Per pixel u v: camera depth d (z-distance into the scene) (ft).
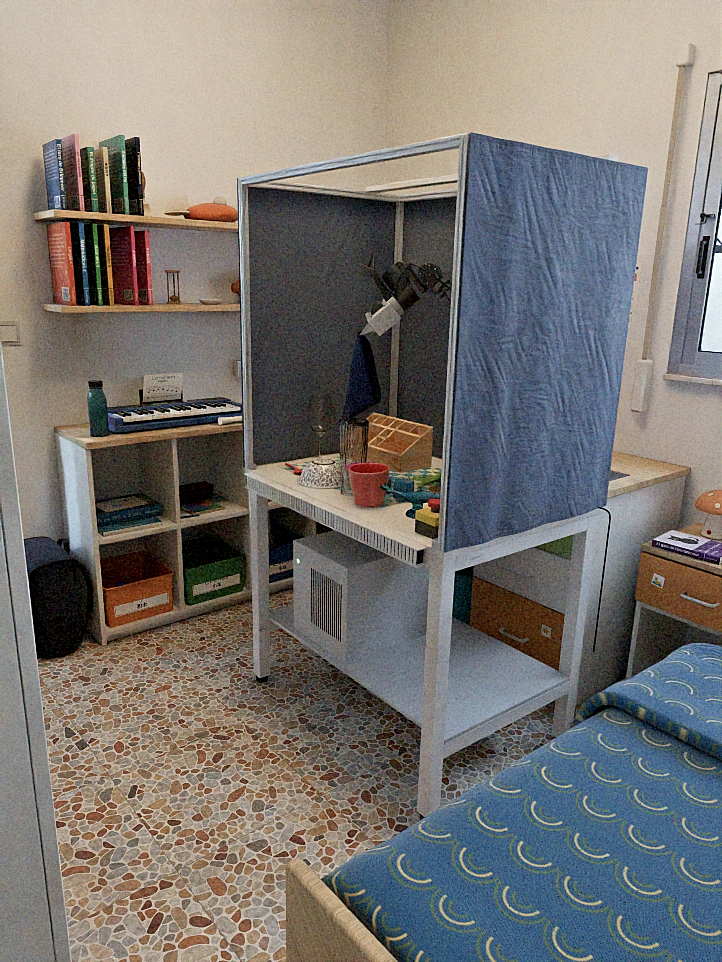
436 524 5.358
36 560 8.057
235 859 5.495
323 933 2.777
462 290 4.635
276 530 10.936
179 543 8.969
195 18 8.731
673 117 7.443
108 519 8.599
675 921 2.838
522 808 3.409
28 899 2.548
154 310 8.456
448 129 9.905
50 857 2.570
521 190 4.751
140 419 8.494
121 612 8.730
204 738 6.930
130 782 6.306
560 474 5.764
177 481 8.757
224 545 10.102
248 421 7.151
